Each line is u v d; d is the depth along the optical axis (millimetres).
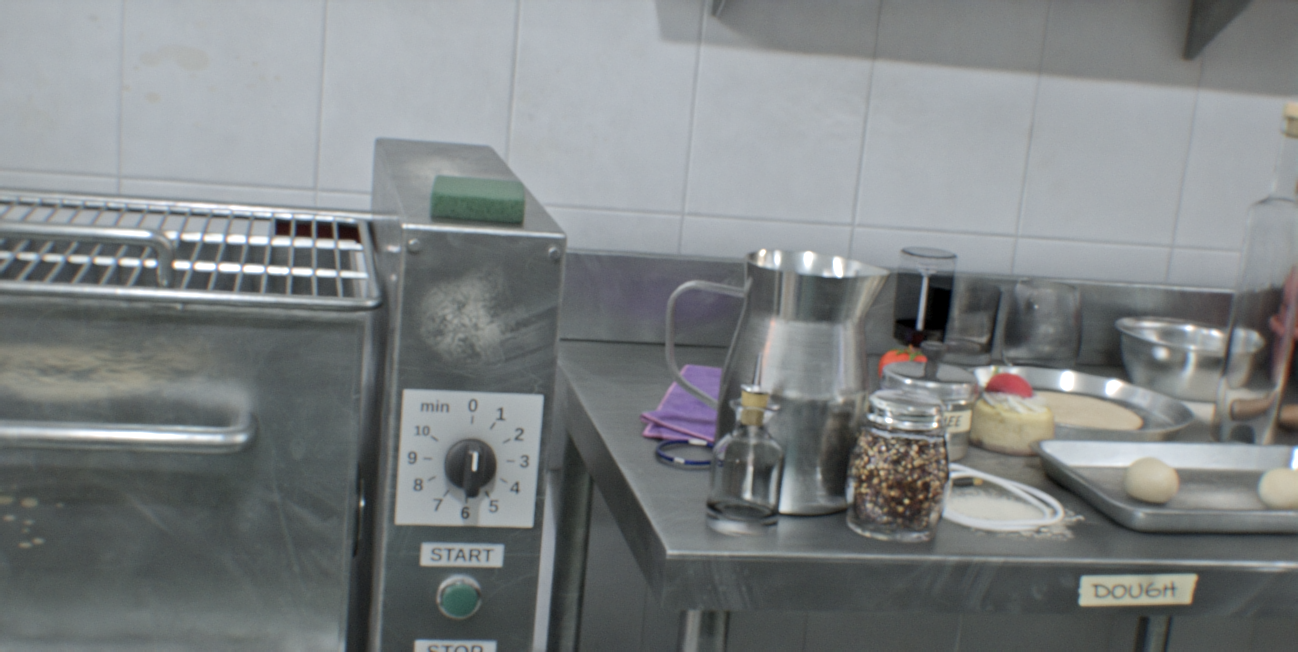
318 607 1313
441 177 1276
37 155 1713
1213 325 1930
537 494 1231
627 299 1837
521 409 1213
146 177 1740
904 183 1913
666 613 1973
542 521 1238
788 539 1249
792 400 1281
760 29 1838
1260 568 1304
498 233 1182
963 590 1254
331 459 1286
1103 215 1973
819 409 1284
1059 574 1268
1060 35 1912
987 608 1262
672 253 1875
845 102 1877
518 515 1231
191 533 1276
